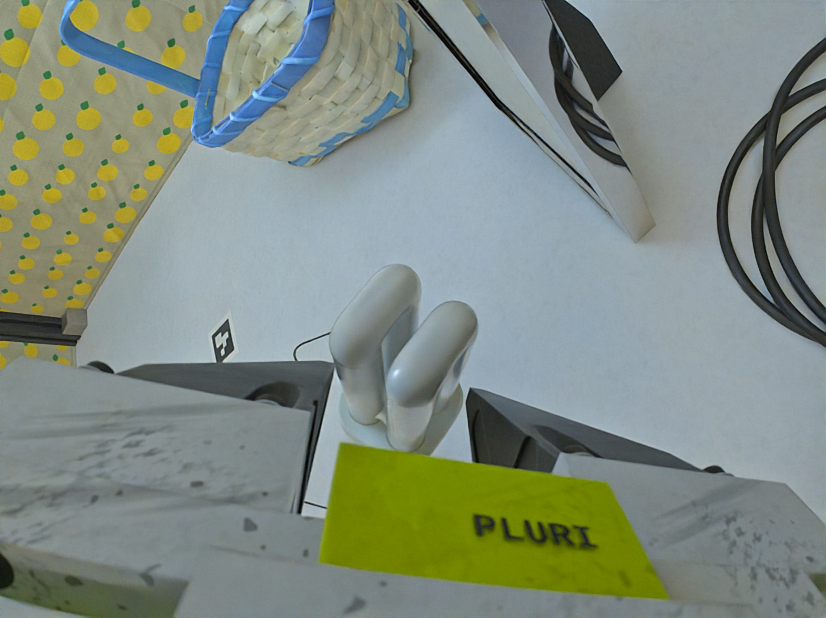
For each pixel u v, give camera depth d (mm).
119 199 733
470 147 370
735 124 256
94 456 53
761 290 240
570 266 308
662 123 281
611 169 213
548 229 321
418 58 419
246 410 67
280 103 352
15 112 556
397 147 420
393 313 105
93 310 888
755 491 75
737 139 254
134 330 741
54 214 707
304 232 488
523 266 329
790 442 223
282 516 51
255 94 337
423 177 397
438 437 159
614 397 281
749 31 254
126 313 772
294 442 64
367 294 105
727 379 245
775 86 244
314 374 111
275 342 496
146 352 700
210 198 630
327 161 480
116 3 503
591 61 258
